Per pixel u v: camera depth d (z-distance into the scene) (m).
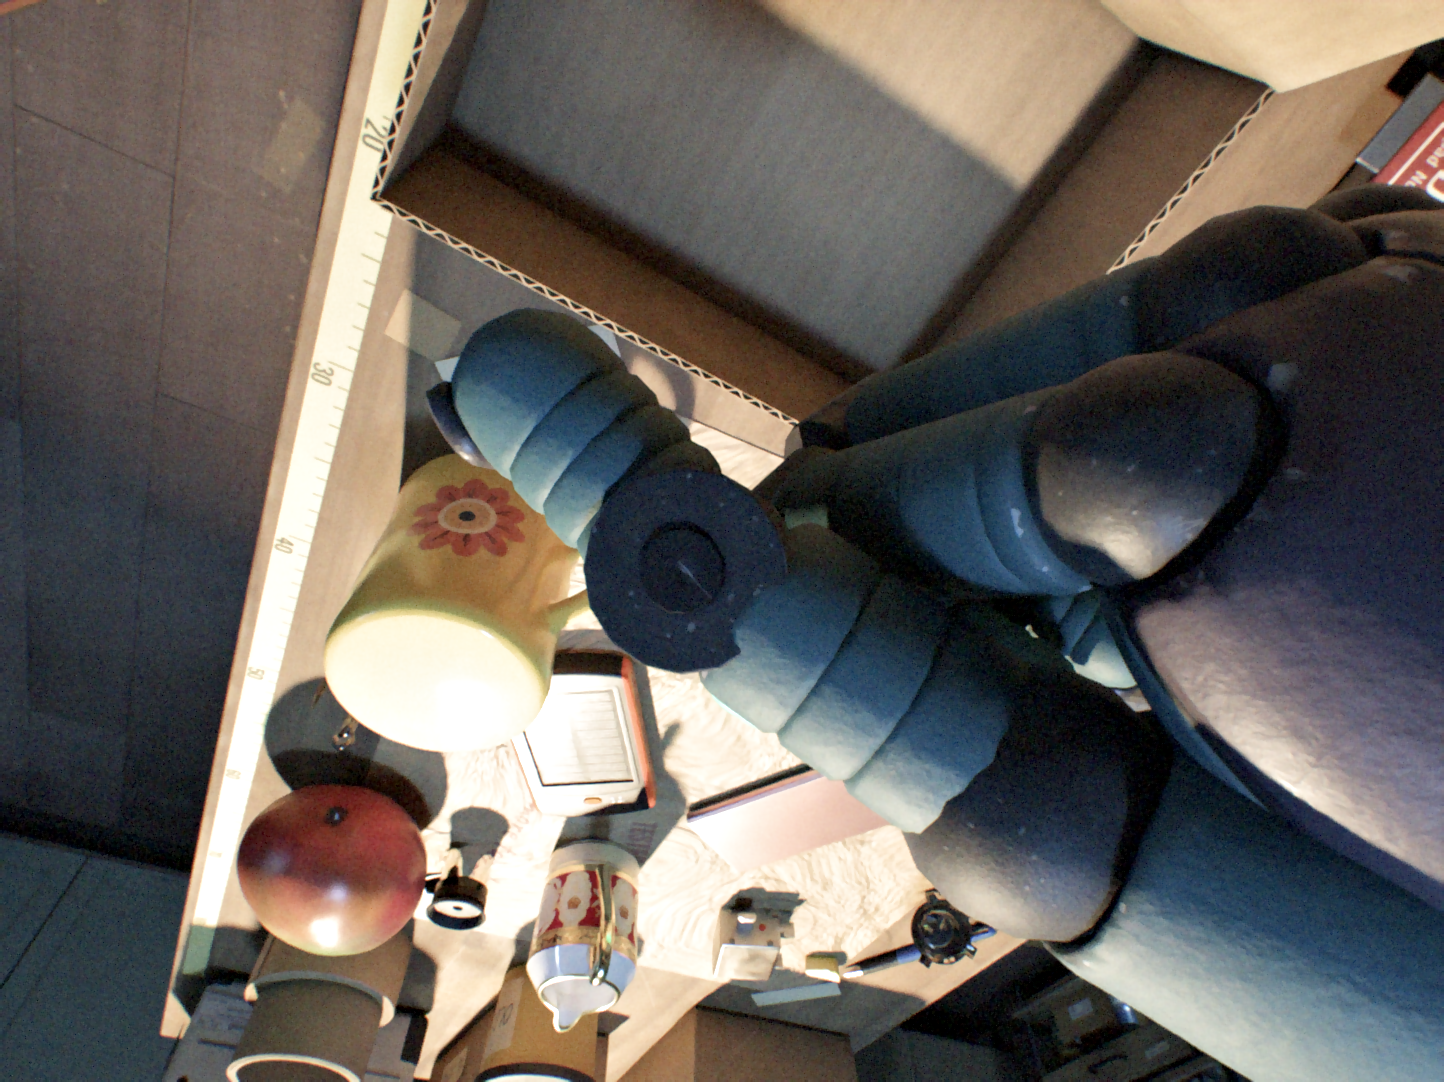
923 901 0.593
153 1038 1.696
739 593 0.063
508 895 0.581
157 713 1.732
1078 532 0.056
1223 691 0.052
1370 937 0.050
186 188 1.080
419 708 0.305
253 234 1.118
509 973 0.648
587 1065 0.604
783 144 0.274
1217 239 0.062
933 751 0.061
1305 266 0.059
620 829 0.531
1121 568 0.056
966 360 0.083
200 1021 0.612
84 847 1.939
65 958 1.723
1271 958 0.052
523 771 0.466
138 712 1.729
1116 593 0.061
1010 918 0.061
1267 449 0.051
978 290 0.305
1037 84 0.264
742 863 0.539
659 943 0.627
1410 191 0.071
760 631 0.062
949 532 0.066
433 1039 0.736
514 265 0.238
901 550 0.071
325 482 0.361
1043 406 0.062
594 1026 0.633
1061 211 0.274
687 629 0.064
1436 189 0.273
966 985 2.582
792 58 0.259
